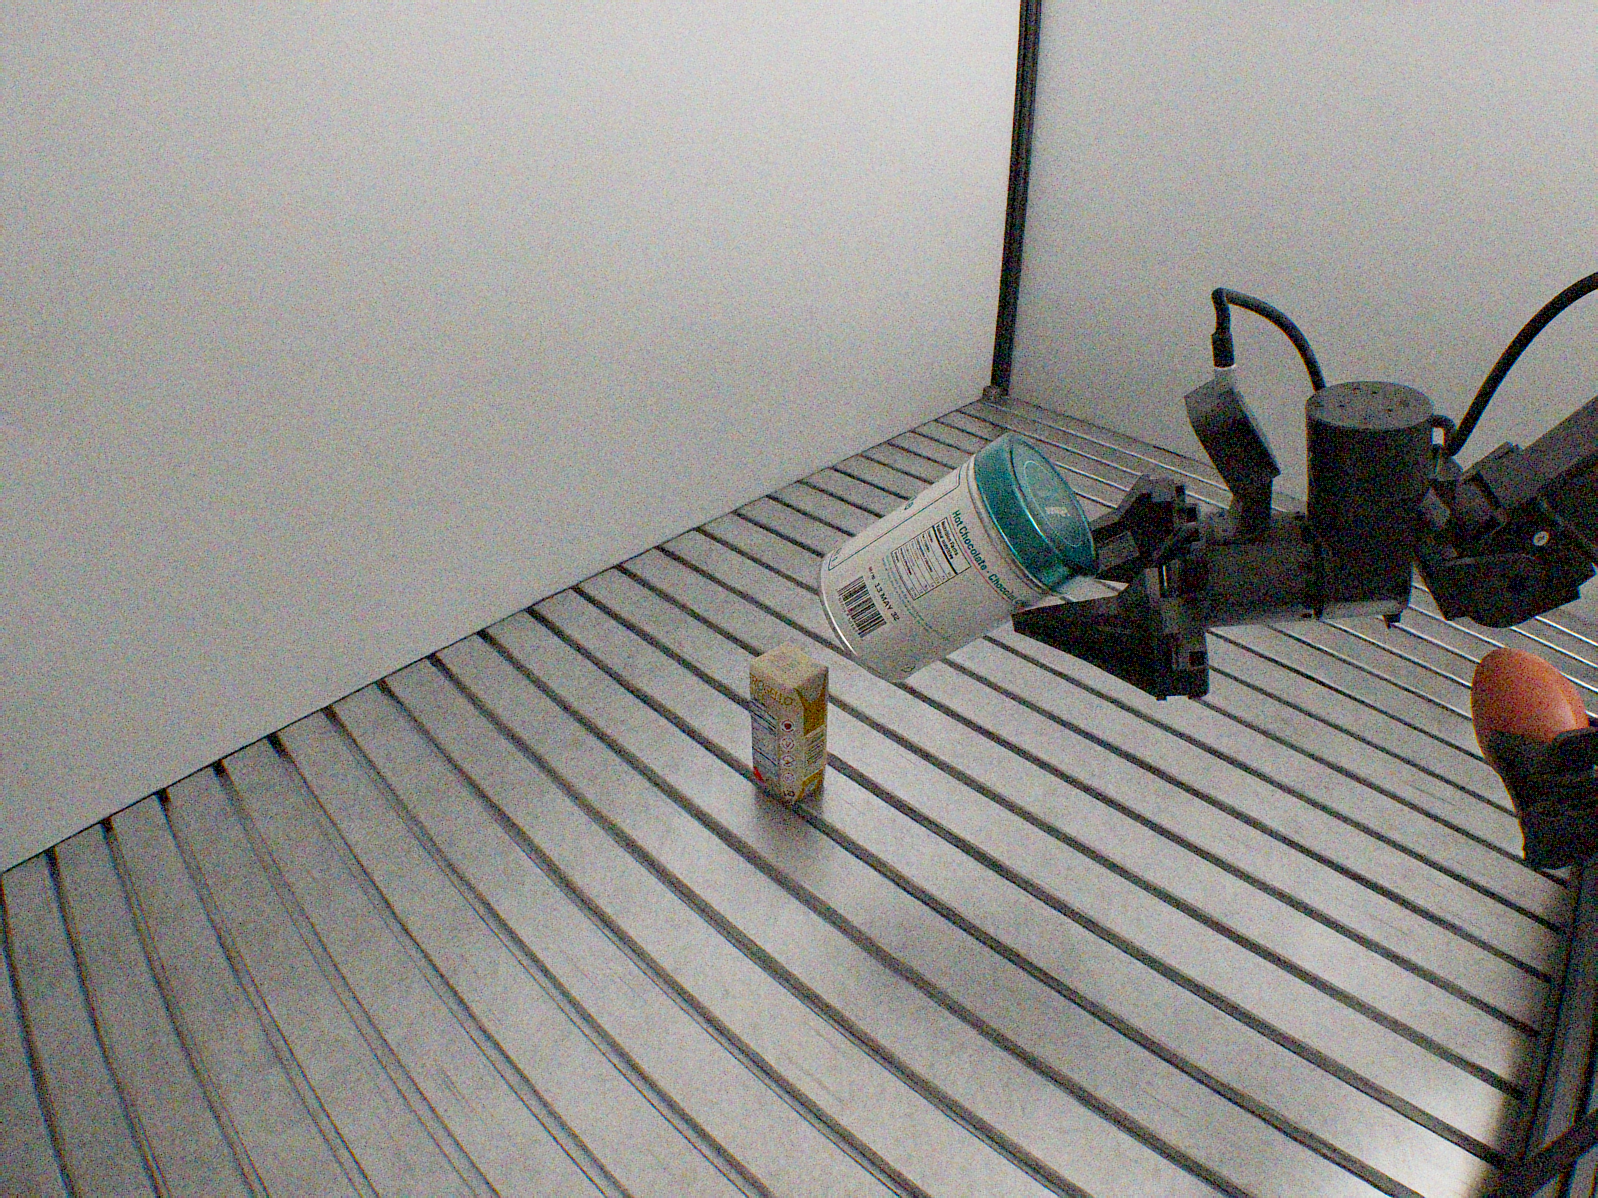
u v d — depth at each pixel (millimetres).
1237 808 588
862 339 996
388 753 634
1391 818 569
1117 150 979
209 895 521
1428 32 673
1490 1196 127
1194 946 493
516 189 626
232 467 550
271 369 545
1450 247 754
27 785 498
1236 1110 400
